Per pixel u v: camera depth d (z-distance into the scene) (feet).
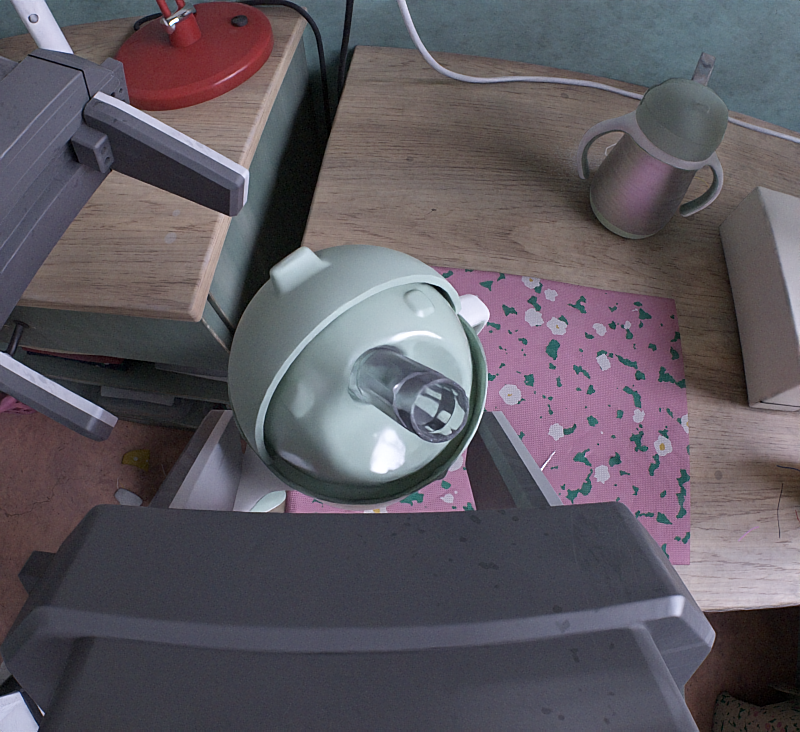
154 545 0.212
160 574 0.196
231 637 0.176
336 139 1.423
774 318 1.043
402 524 0.240
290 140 1.677
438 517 0.246
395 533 0.234
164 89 1.213
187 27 1.219
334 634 0.180
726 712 2.748
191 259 1.078
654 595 0.197
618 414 1.139
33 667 0.181
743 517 1.052
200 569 0.202
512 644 0.185
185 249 1.087
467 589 0.203
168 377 2.517
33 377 0.360
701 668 2.997
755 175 1.454
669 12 1.280
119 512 0.228
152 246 1.090
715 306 1.256
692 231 1.345
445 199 1.347
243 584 0.198
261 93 1.278
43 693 0.193
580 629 0.189
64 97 0.386
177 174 0.480
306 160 1.948
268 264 1.654
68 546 0.208
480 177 1.380
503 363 1.178
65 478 3.399
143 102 1.230
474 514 0.249
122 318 1.239
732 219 1.240
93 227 1.111
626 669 0.171
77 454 3.470
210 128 1.228
